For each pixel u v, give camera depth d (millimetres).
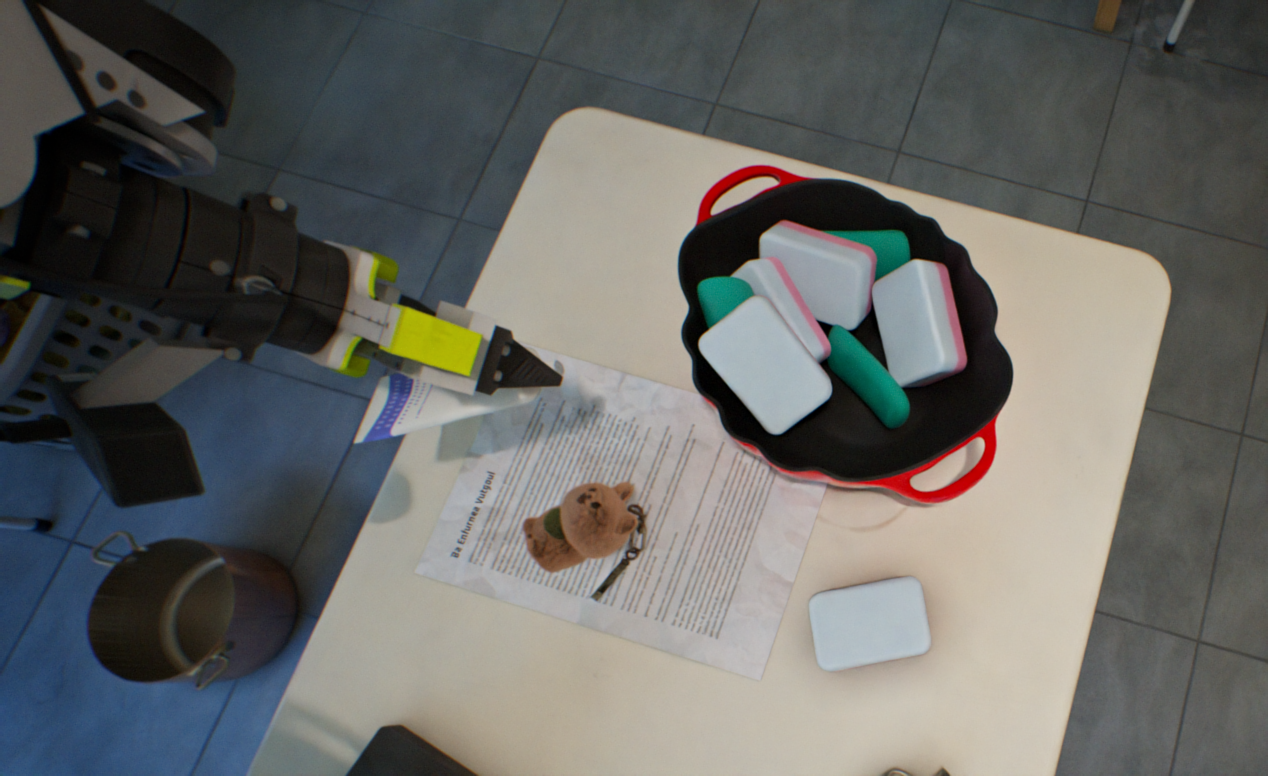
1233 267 1456
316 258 336
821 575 574
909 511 586
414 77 1536
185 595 1299
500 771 542
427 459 592
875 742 548
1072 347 617
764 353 507
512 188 1482
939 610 569
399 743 531
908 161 1502
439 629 564
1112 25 1552
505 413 600
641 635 563
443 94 1528
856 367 565
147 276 293
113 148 286
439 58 1547
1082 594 573
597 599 551
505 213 1469
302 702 551
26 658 1278
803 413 526
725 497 586
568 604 567
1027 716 553
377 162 1492
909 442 586
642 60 1549
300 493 1344
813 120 1521
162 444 285
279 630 1256
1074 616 569
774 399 519
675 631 564
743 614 567
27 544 1321
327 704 551
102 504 1337
